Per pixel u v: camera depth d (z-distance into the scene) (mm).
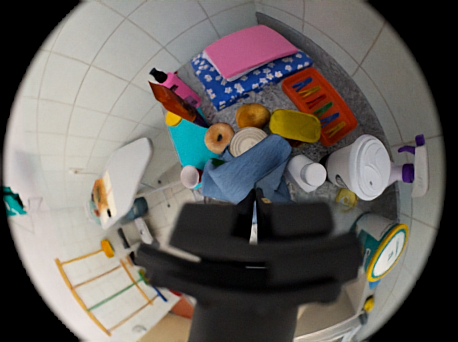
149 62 314
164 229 1593
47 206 369
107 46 145
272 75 254
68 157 371
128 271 1060
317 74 218
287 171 193
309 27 135
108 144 568
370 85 105
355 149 106
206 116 355
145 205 1658
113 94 337
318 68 232
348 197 223
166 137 885
